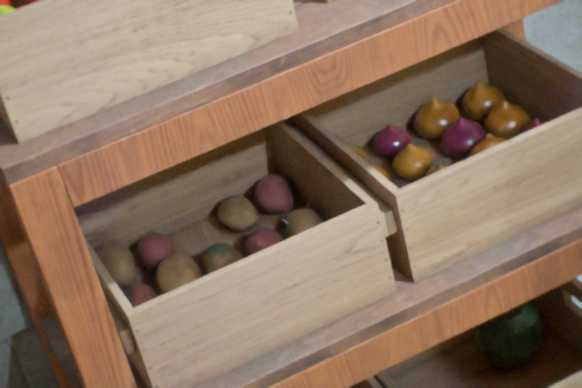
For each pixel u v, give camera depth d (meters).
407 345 2.040
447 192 2.012
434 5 1.818
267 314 1.965
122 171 1.722
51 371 2.397
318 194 2.178
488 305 2.076
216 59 1.764
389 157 2.356
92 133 1.685
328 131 2.174
